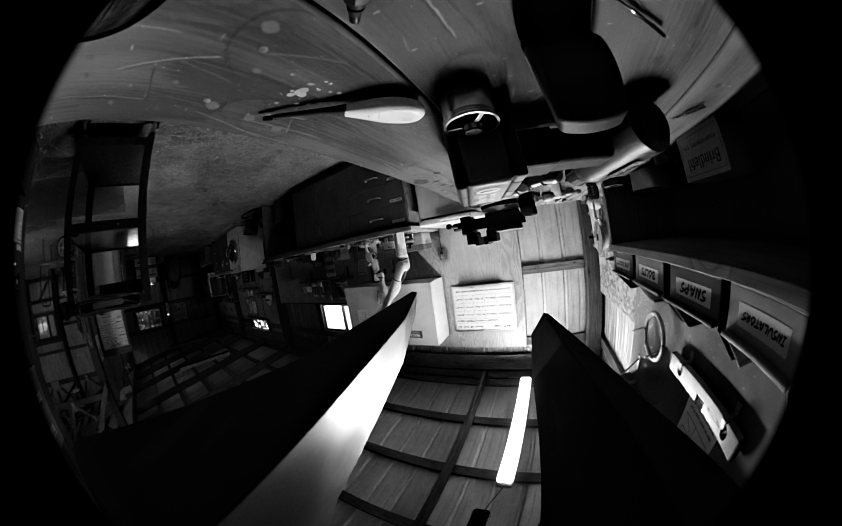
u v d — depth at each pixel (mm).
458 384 2638
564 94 91
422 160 329
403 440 1947
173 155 1137
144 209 719
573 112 94
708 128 114
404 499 1283
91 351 928
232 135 1280
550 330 56
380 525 1057
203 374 3315
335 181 2340
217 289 4836
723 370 175
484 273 2353
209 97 100
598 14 61
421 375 2934
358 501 1254
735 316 88
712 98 70
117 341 1544
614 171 221
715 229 245
